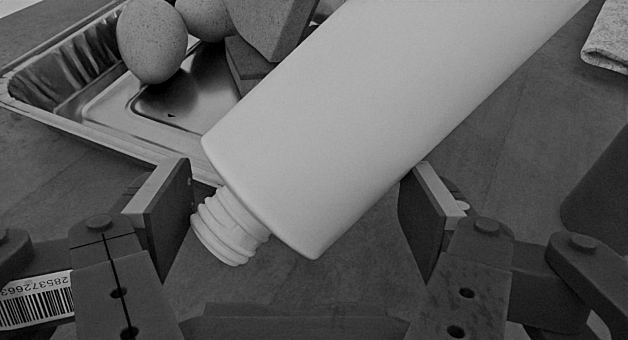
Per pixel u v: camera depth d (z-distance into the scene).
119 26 0.335
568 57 0.434
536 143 0.338
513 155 0.327
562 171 0.317
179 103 0.347
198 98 0.353
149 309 0.058
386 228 0.272
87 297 0.060
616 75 0.415
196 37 0.390
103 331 0.054
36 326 0.083
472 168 0.314
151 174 0.112
